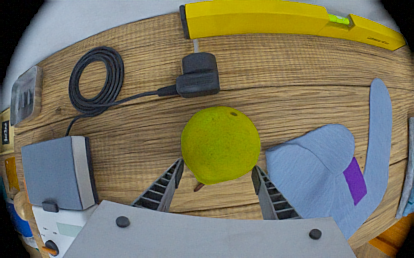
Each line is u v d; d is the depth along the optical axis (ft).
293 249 0.210
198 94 0.651
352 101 0.717
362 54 0.722
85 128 0.703
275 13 0.561
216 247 0.216
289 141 0.703
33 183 0.552
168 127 0.708
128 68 0.707
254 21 0.617
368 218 0.713
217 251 0.210
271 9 0.558
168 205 0.442
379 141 0.705
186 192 0.704
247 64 0.714
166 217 0.260
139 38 0.709
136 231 0.223
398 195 0.717
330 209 0.660
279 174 0.661
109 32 0.709
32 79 0.693
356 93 0.718
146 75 0.708
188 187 0.705
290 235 0.236
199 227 0.249
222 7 0.556
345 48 0.720
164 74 0.709
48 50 0.672
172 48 0.710
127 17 0.689
